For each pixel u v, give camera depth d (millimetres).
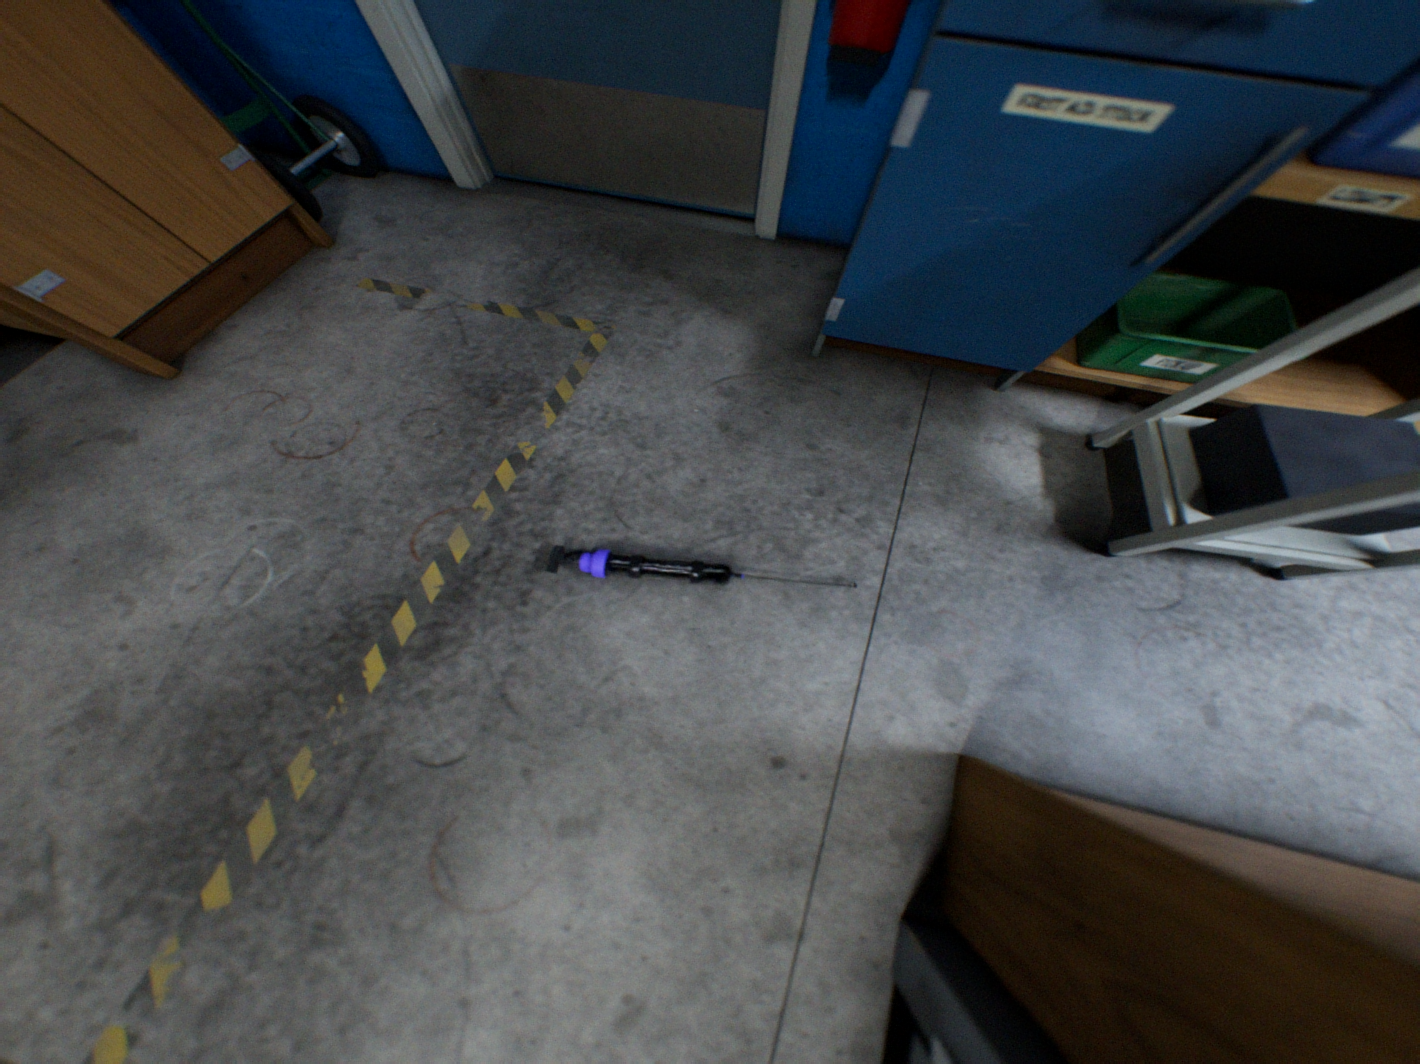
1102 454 931
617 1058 538
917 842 637
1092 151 532
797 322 1074
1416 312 977
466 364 994
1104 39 444
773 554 819
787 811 649
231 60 1019
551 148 1167
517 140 1168
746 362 1016
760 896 607
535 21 918
